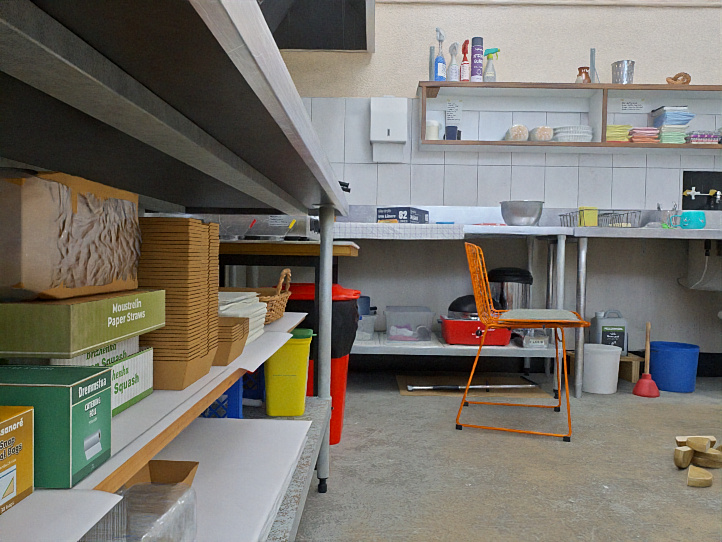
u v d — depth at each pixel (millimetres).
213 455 1139
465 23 3680
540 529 1573
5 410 402
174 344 722
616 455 2183
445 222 3498
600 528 1585
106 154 916
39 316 478
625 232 3004
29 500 404
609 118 3680
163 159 954
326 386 1773
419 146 3618
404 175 3709
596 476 1967
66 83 449
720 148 3438
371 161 3708
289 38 3665
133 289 678
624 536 1541
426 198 3711
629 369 3528
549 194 3700
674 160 3683
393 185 3711
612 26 3668
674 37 3665
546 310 2710
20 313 478
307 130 707
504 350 3043
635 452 2221
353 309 2205
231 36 352
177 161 973
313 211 1912
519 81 3687
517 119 3688
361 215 3685
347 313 2177
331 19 3658
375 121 3539
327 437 1782
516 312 2727
